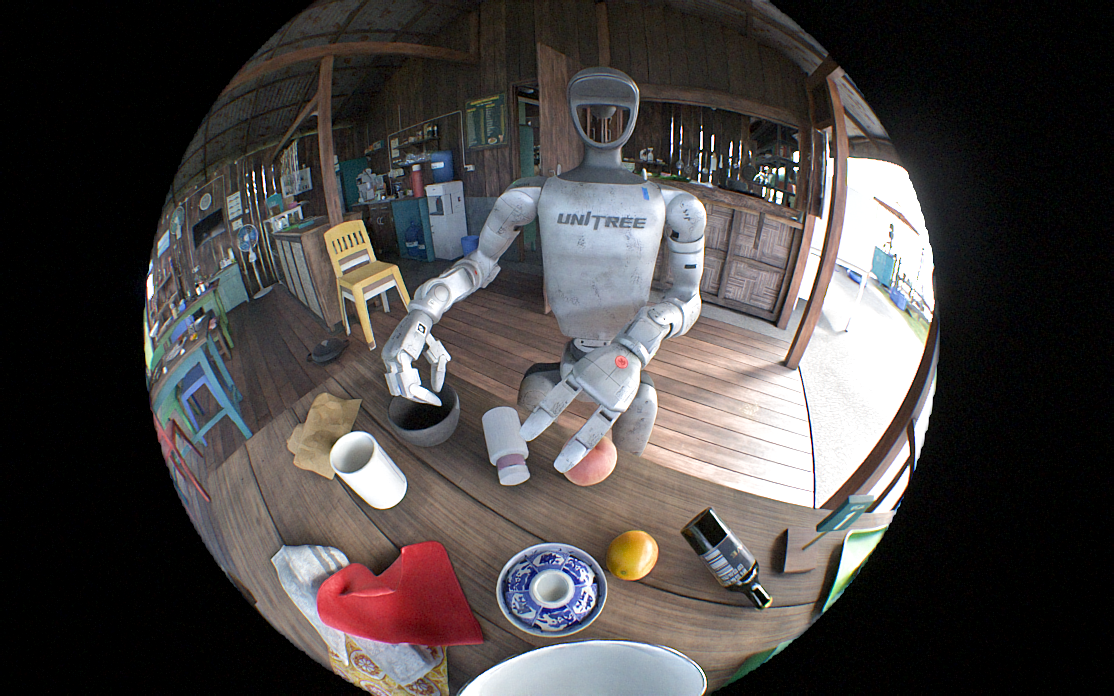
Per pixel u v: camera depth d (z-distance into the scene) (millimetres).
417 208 3841
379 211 3663
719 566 230
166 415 539
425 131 3012
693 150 3689
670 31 1361
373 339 1930
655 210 416
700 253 462
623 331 402
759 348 1866
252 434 1177
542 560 257
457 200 3253
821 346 1819
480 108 2619
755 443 1191
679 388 1593
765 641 108
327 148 1526
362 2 932
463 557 308
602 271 467
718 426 1330
